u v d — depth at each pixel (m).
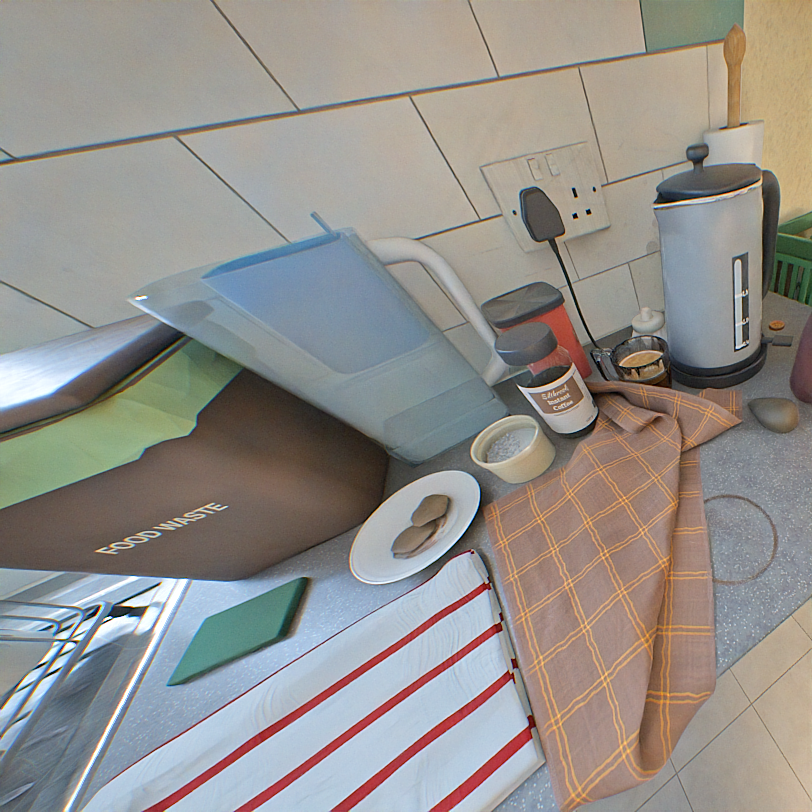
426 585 0.282
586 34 0.317
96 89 0.213
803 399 0.364
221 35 0.224
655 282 0.547
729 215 0.272
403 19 0.258
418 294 0.380
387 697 0.230
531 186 0.348
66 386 0.176
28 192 0.223
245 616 0.288
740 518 0.290
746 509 0.295
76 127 0.218
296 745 0.219
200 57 0.225
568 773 0.191
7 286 0.241
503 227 0.382
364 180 0.301
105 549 0.240
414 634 0.258
